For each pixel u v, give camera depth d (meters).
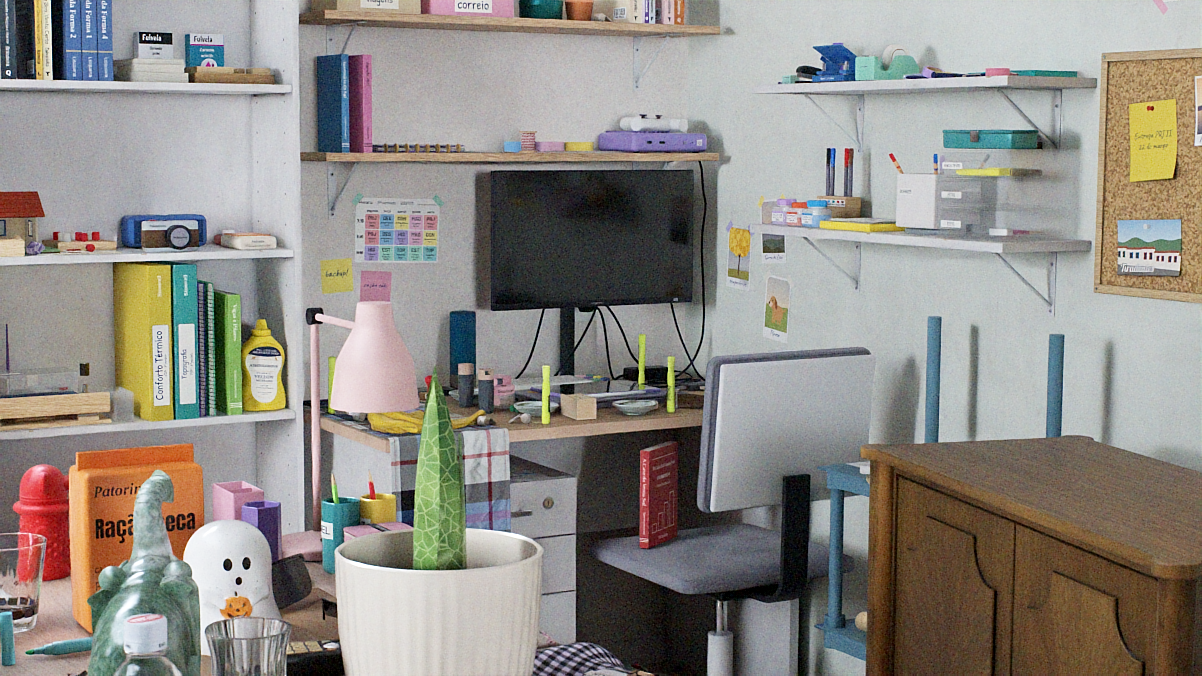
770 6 4.277
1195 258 3.204
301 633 2.162
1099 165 3.385
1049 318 3.534
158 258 3.692
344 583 1.794
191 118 3.958
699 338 4.608
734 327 4.470
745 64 4.376
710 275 4.551
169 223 3.737
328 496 3.990
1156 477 2.794
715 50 4.484
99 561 2.147
